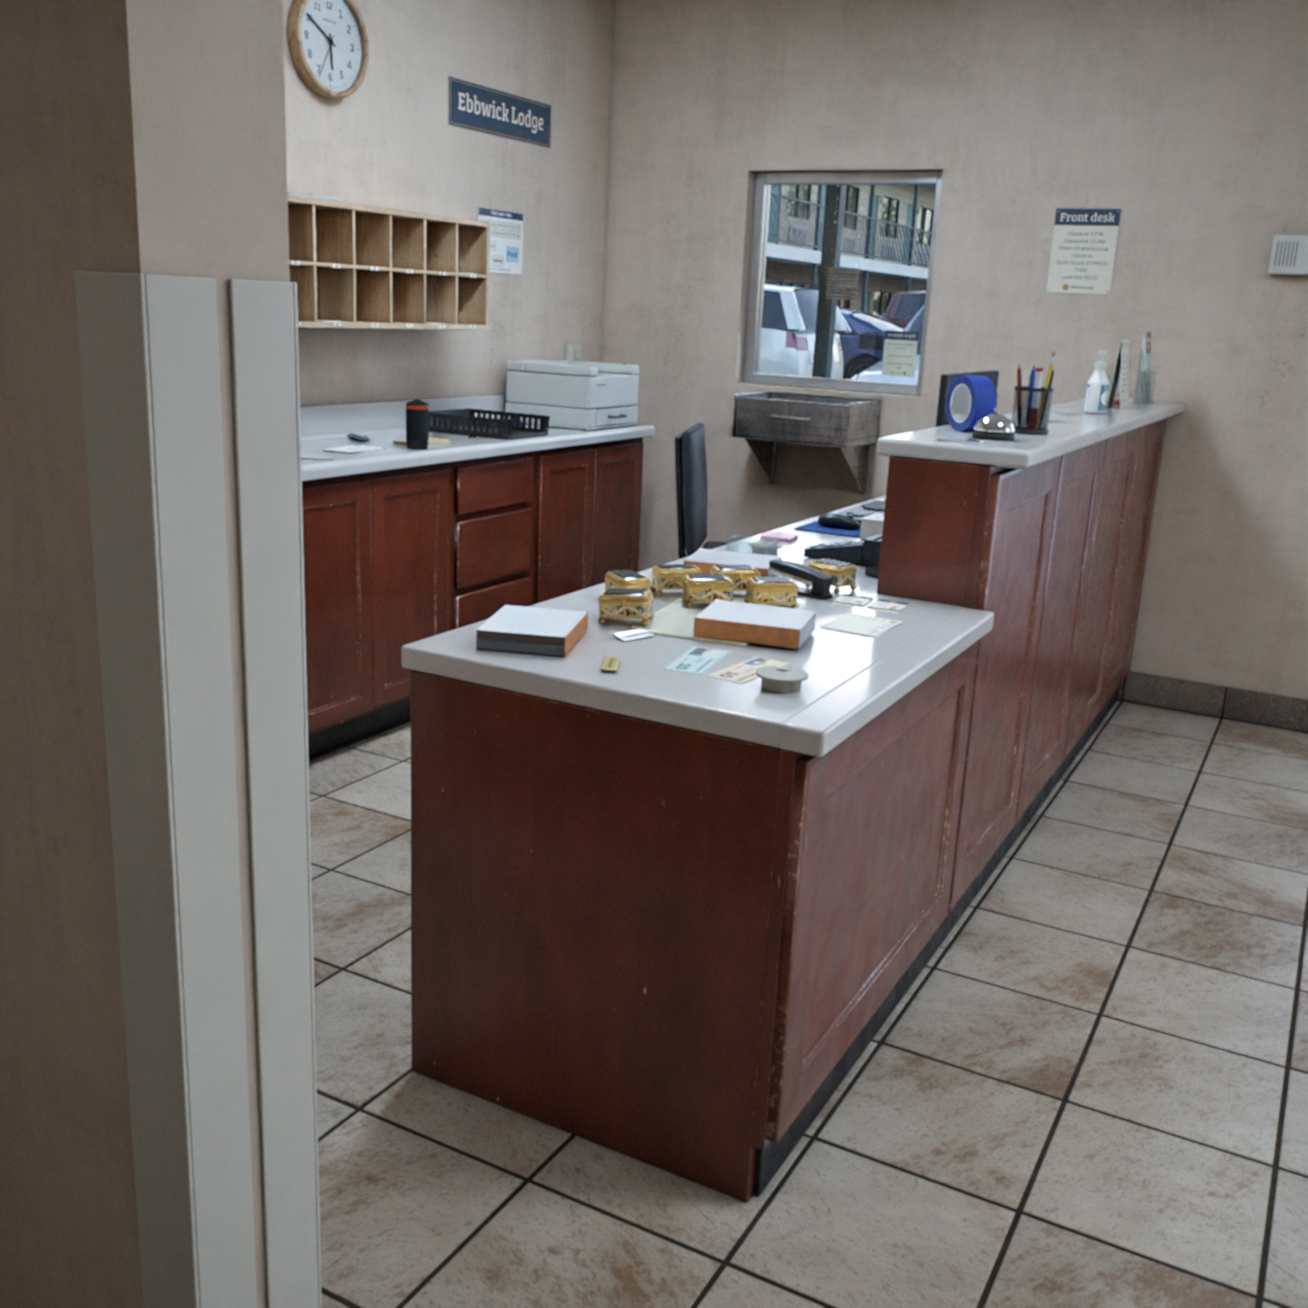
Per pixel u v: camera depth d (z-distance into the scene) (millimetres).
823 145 4763
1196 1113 2212
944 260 4637
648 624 2231
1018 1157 2073
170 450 651
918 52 4534
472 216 4482
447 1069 2183
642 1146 2011
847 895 2024
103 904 739
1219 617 4438
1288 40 3999
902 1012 2494
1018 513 2648
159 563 657
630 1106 2006
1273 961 2764
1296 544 4276
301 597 752
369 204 4025
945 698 2343
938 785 2427
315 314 3558
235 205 666
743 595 2495
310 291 3548
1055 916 2927
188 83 629
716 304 5096
